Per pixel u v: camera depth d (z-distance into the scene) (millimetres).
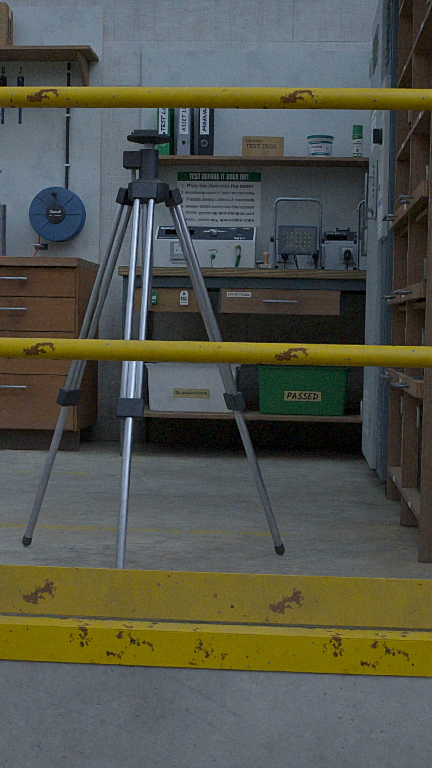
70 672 2273
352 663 2227
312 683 2239
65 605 2315
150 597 2302
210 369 5255
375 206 4304
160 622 2309
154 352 2257
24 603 2321
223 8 5714
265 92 2216
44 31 5765
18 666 2281
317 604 2278
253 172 5724
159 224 5772
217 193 5742
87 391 5567
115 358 2271
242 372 5803
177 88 2234
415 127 3329
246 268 5100
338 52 5663
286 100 2215
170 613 2300
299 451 5566
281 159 5495
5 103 2260
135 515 3616
